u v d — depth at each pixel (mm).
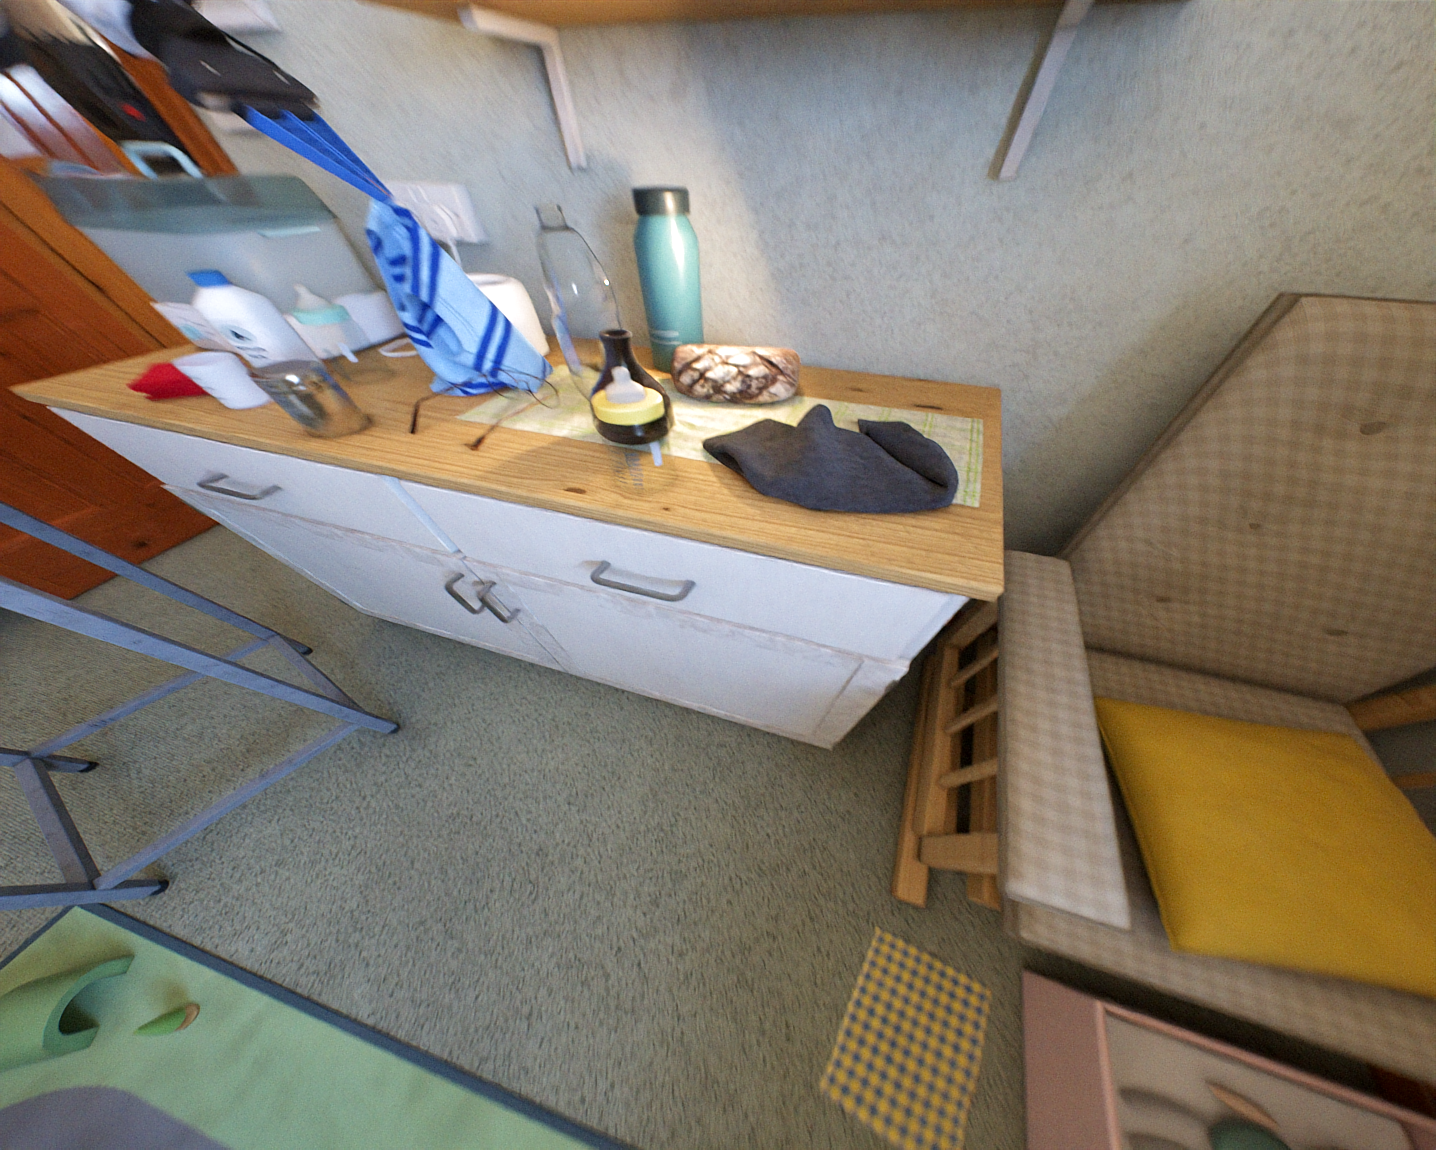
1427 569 569
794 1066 683
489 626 982
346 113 664
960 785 985
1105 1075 559
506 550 612
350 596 1142
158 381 610
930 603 424
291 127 431
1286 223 484
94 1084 661
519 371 627
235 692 1132
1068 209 525
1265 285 529
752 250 657
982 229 562
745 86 518
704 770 1003
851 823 928
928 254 599
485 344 592
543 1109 648
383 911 815
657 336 671
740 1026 714
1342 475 525
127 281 1281
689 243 574
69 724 1067
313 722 1076
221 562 1475
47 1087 659
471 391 645
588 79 553
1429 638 622
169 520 1487
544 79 566
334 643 1244
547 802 952
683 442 555
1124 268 553
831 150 542
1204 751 569
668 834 910
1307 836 501
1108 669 770
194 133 738
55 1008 665
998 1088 670
